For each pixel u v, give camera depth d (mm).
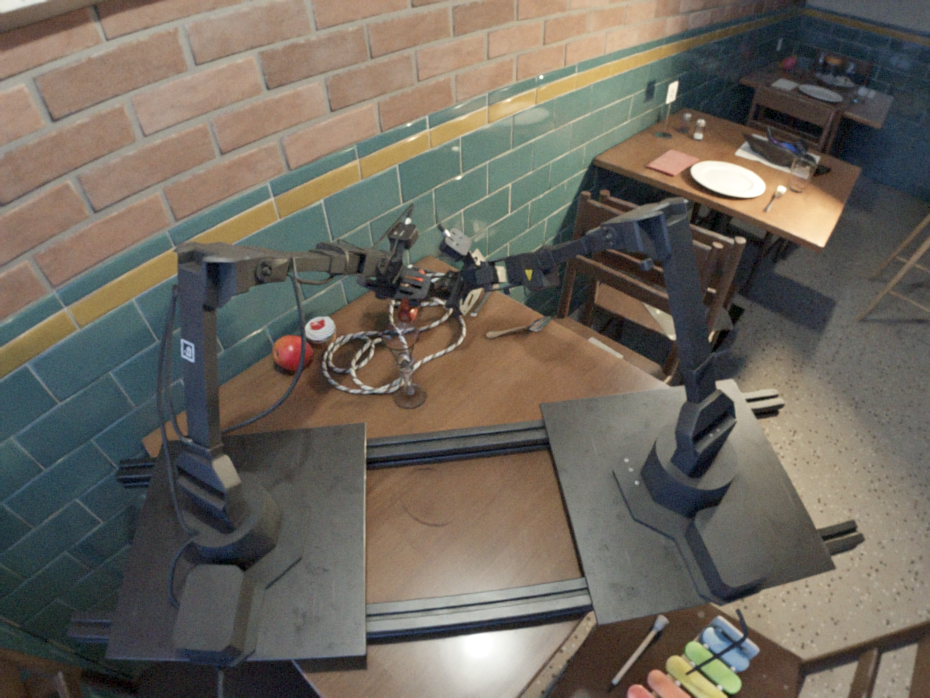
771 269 2428
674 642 872
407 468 847
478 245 1443
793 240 1336
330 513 741
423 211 1204
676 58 1796
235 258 508
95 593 976
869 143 3098
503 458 853
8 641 780
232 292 519
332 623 626
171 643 601
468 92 1114
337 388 980
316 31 782
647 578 650
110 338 775
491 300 1149
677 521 697
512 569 717
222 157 781
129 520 972
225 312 930
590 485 758
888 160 3058
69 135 585
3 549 761
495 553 736
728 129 1886
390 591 700
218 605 591
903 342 2021
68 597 921
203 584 610
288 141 852
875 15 2612
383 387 967
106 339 770
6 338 638
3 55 476
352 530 721
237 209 846
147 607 635
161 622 621
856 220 2789
